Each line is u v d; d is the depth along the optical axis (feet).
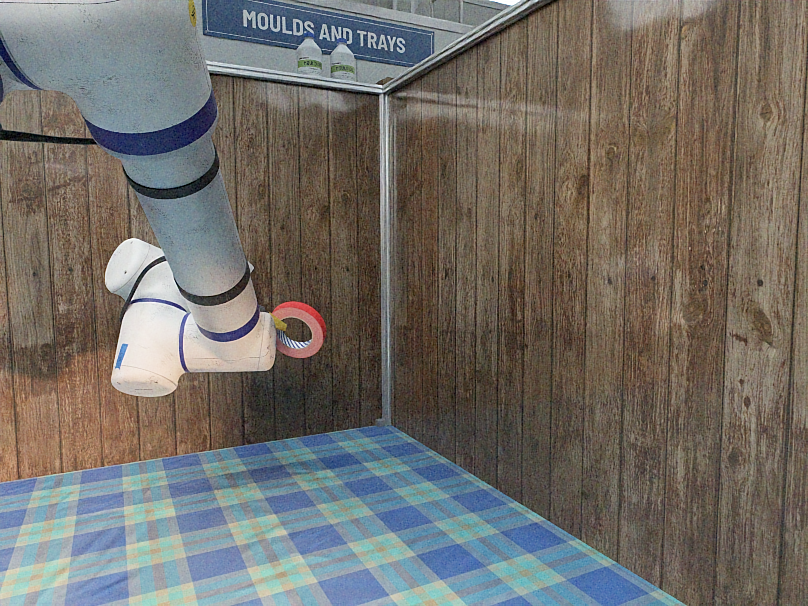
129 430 4.259
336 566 2.850
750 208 2.198
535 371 3.366
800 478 2.078
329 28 7.766
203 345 3.036
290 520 3.343
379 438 4.811
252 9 7.302
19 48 1.526
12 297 3.871
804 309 2.041
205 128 1.917
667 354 2.556
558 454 3.220
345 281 4.942
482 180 3.758
